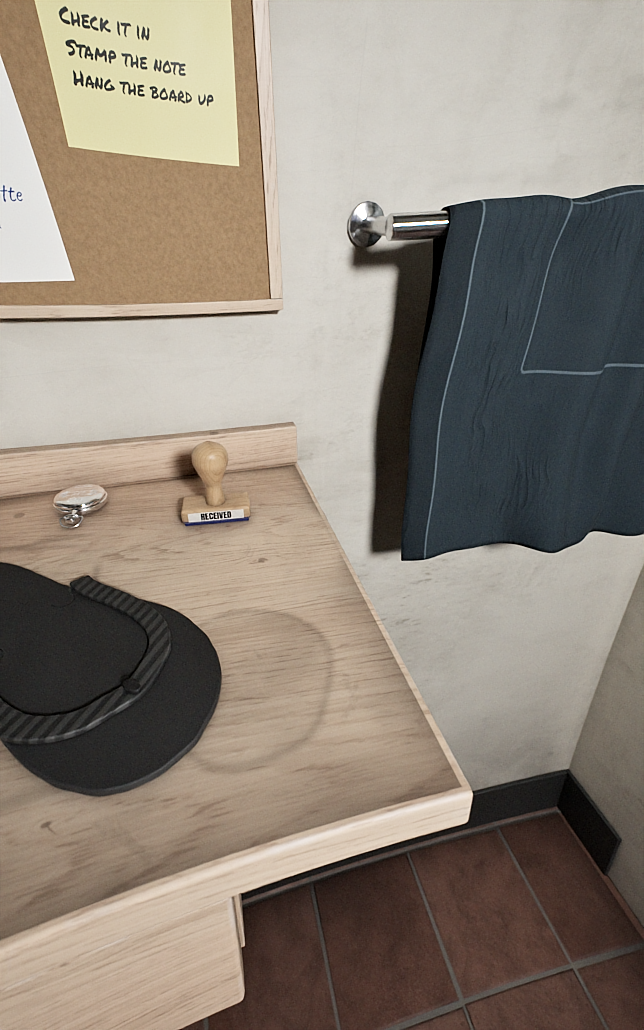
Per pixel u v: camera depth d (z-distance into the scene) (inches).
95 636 13.15
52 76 15.04
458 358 18.83
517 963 37.62
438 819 9.94
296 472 21.64
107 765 10.19
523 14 17.59
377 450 24.05
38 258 16.75
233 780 10.06
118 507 19.25
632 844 38.77
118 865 8.97
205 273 18.06
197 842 9.19
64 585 14.96
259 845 9.11
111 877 8.83
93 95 15.35
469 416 20.58
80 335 18.57
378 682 11.97
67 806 9.82
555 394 20.53
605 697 38.27
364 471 24.45
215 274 18.15
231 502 18.13
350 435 23.28
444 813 9.89
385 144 18.13
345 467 24.06
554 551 23.88
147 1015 10.57
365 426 23.24
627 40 18.75
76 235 16.72
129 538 17.41
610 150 20.23
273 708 11.40
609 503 25.00
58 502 18.61
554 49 18.25
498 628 32.97
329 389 21.90
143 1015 10.52
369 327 21.02
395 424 23.59
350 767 10.23
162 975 10.08
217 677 11.90
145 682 11.66
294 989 36.42
